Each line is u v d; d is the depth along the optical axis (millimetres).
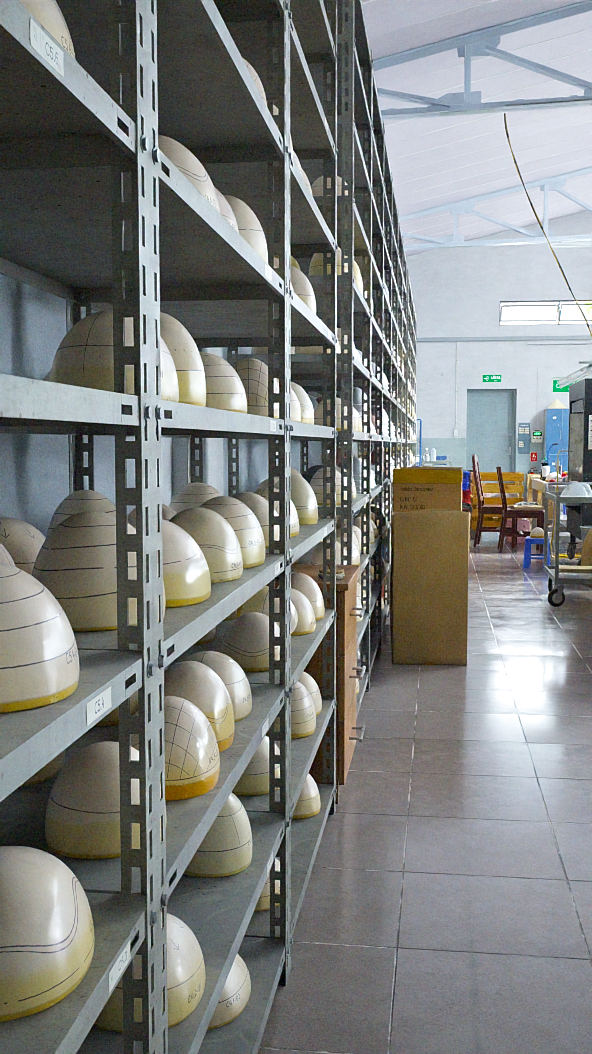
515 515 10871
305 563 4392
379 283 5477
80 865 1240
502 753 3836
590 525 9210
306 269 5209
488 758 3775
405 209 16290
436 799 3339
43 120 1043
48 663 896
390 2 8728
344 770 3285
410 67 10294
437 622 5338
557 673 5178
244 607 2541
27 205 1413
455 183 15375
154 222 1122
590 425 9137
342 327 3701
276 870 2214
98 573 1255
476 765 3693
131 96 1091
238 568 1737
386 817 3178
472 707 4508
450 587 5325
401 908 2554
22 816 1404
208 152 2106
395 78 10486
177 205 1414
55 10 908
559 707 4507
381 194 5653
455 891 2651
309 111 2739
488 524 12347
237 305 2429
